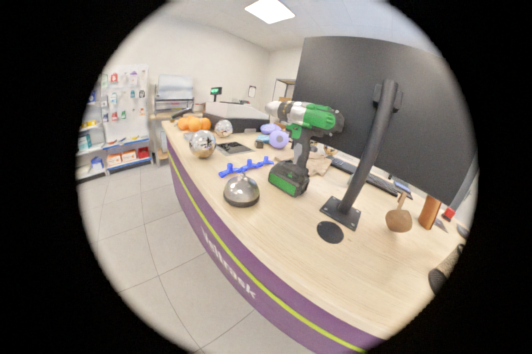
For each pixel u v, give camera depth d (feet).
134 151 5.055
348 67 0.847
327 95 1.045
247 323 1.686
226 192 0.880
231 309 1.899
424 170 0.660
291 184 1.081
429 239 0.744
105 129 3.589
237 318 1.744
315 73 1.046
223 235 1.339
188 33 4.739
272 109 1.055
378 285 0.460
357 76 0.830
